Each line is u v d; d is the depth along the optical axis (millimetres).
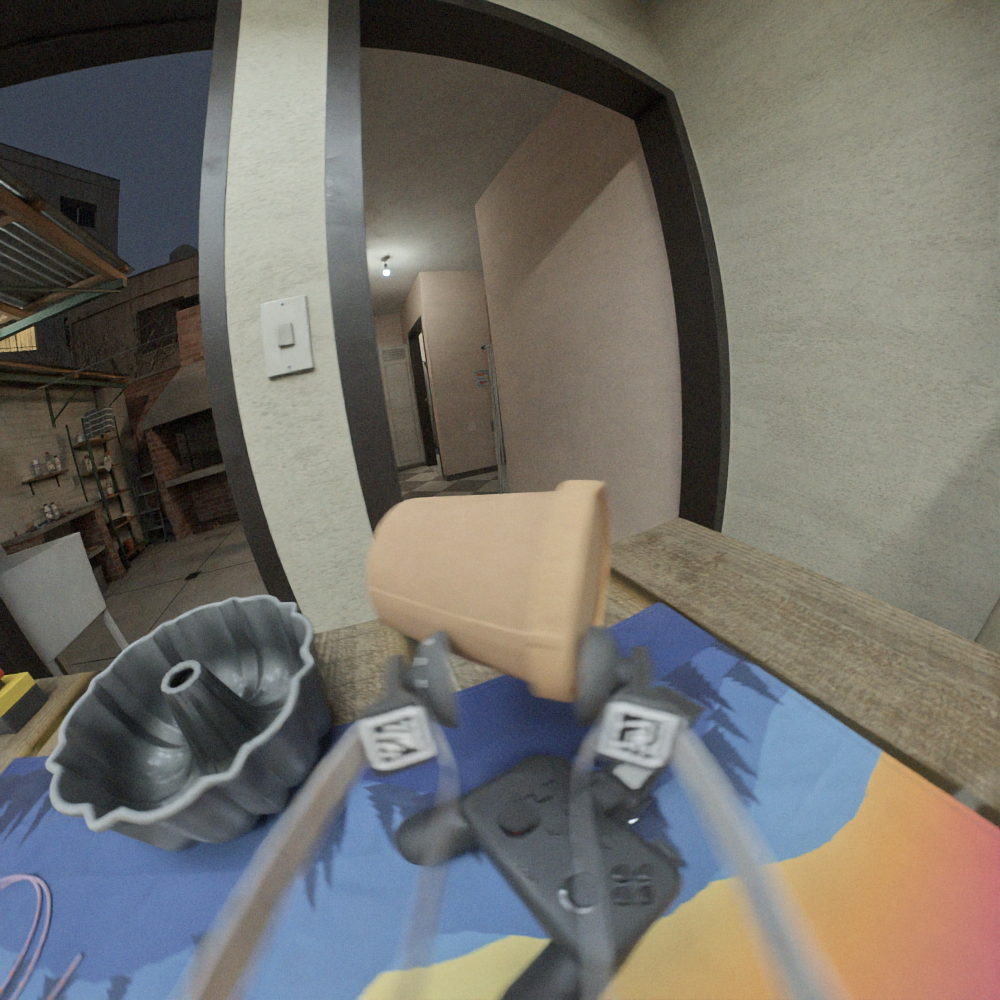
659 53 444
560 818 130
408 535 146
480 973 65
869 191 275
